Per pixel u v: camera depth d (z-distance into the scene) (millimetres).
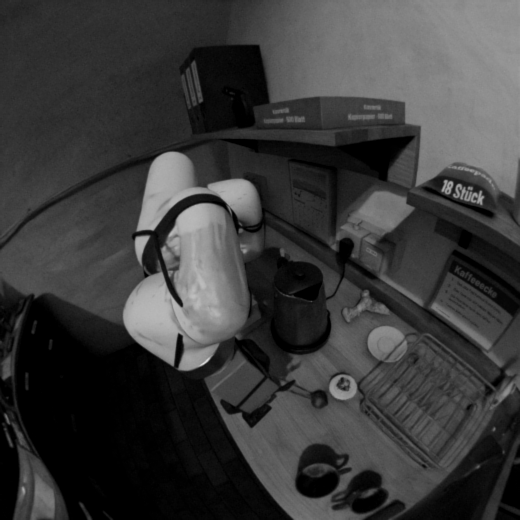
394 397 417
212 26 650
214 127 665
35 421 367
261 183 1079
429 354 477
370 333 566
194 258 170
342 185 666
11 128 361
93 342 1502
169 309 162
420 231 483
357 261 754
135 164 1063
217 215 207
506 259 263
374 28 283
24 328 748
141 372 1485
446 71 222
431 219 441
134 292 181
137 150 1014
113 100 734
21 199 697
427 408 362
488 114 194
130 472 785
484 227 180
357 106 287
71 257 1132
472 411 284
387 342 540
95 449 737
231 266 186
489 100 167
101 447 901
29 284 993
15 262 850
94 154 871
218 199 218
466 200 210
